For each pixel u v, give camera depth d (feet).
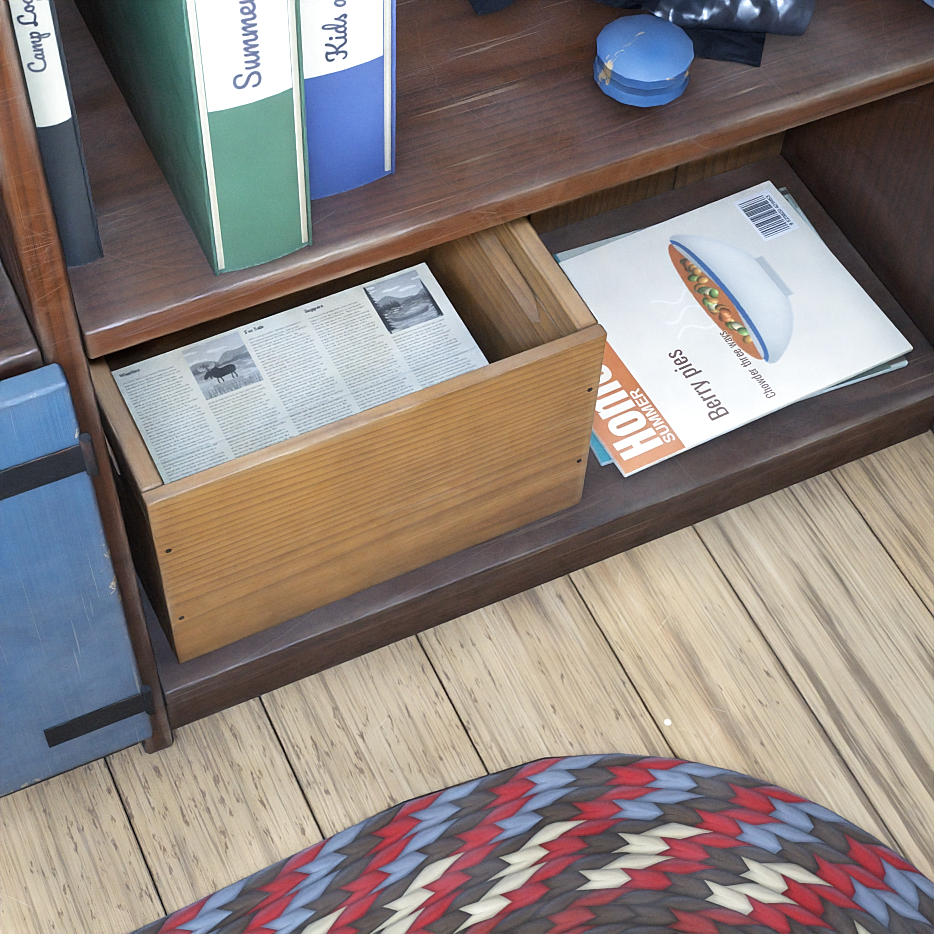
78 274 3.022
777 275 4.741
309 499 3.756
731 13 3.371
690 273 4.733
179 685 4.010
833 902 4.017
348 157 3.090
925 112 4.336
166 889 4.006
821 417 4.514
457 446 3.867
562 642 4.411
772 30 3.400
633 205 4.913
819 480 4.723
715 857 4.069
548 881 4.021
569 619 4.450
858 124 4.631
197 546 3.697
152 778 4.161
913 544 4.617
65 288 2.840
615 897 4.005
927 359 4.637
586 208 4.849
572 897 4.001
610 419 4.445
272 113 2.787
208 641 4.017
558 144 3.242
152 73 2.928
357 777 4.182
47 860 4.035
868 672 4.395
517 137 3.249
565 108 3.297
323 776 4.180
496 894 3.999
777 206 4.886
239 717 4.260
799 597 4.512
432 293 4.407
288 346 4.294
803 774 4.229
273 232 3.003
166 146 3.036
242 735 4.233
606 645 4.411
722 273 4.738
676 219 4.844
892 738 4.292
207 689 4.065
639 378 4.523
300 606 4.088
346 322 4.344
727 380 4.530
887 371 4.601
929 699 4.357
